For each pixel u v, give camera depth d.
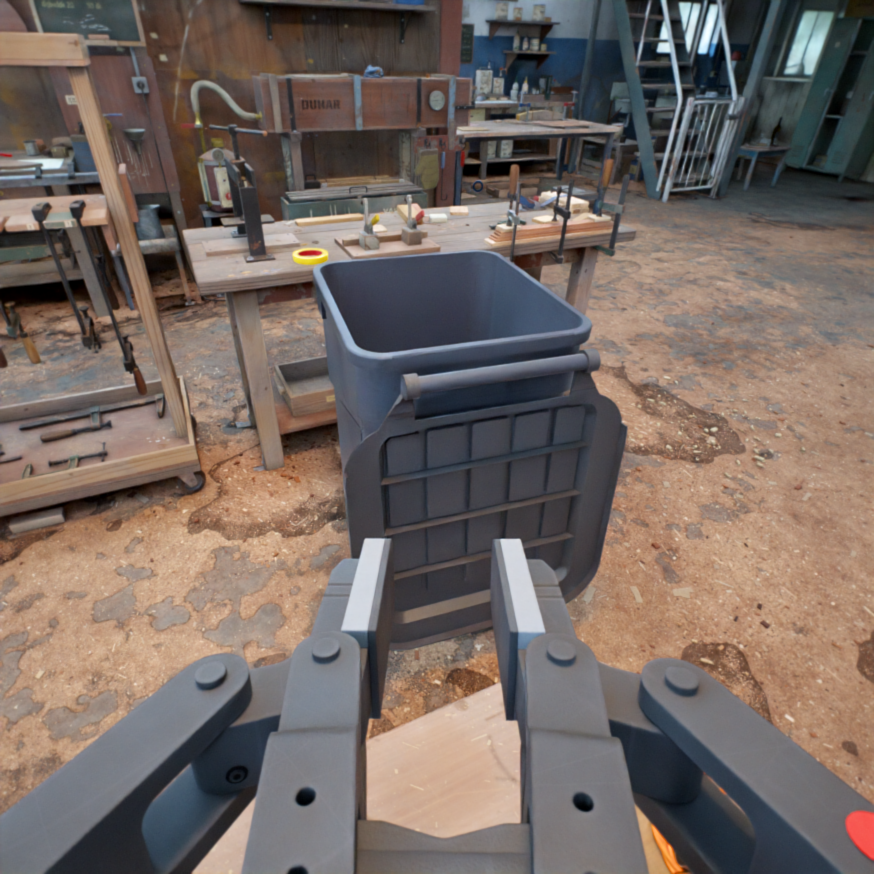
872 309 3.577
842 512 1.968
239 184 1.574
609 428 1.213
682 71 6.358
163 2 3.130
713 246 4.699
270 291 1.726
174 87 3.358
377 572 0.121
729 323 3.347
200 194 3.727
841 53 6.897
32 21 2.958
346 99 3.278
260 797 0.065
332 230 1.989
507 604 0.109
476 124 4.950
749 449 2.274
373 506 1.114
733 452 2.255
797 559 1.779
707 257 4.438
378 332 1.619
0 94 3.060
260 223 1.655
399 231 1.925
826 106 7.101
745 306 3.580
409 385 0.953
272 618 1.558
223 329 3.140
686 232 5.056
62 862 0.064
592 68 7.500
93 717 1.319
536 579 0.124
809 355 2.999
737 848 0.082
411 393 0.958
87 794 0.071
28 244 3.288
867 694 1.404
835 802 0.069
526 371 1.020
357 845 0.067
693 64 6.426
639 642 1.516
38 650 1.462
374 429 1.157
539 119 5.194
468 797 0.520
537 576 0.125
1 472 1.787
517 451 1.184
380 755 0.550
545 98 6.645
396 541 1.203
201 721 0.082
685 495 2.028
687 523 1.907
